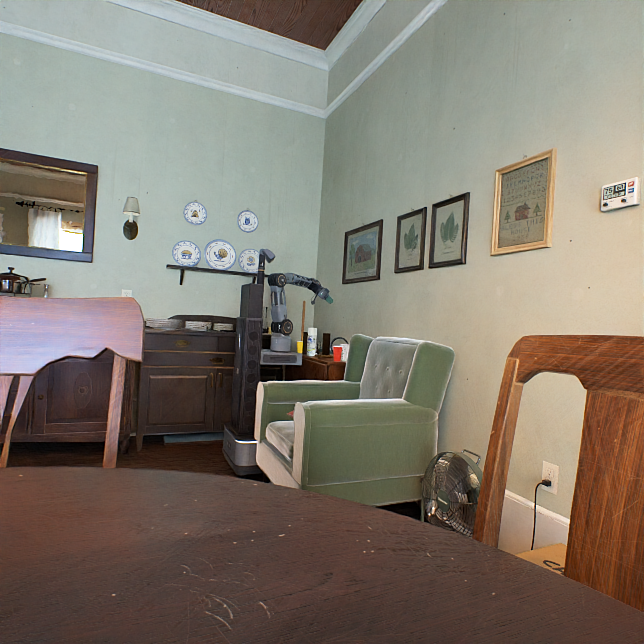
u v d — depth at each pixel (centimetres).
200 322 346.4
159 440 340.5
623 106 158.7
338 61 393.1
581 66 174.8
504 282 204.7
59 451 300.5
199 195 368.3
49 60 322.8
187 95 362.4
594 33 170.6
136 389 352.2
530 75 197.6
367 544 45.9
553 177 182.2
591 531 58.3
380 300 304.7
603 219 163.2
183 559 41.0
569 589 39.9
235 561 41.2
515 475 193.0
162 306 358.6
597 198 165.8
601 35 167.9
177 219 361.7
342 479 195.0
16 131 315.8
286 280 292.9
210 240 372.8
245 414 276.1
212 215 373.0
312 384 257.4
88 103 333.7
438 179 253.6
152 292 355.3
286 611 34.5
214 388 330.6
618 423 59.3
